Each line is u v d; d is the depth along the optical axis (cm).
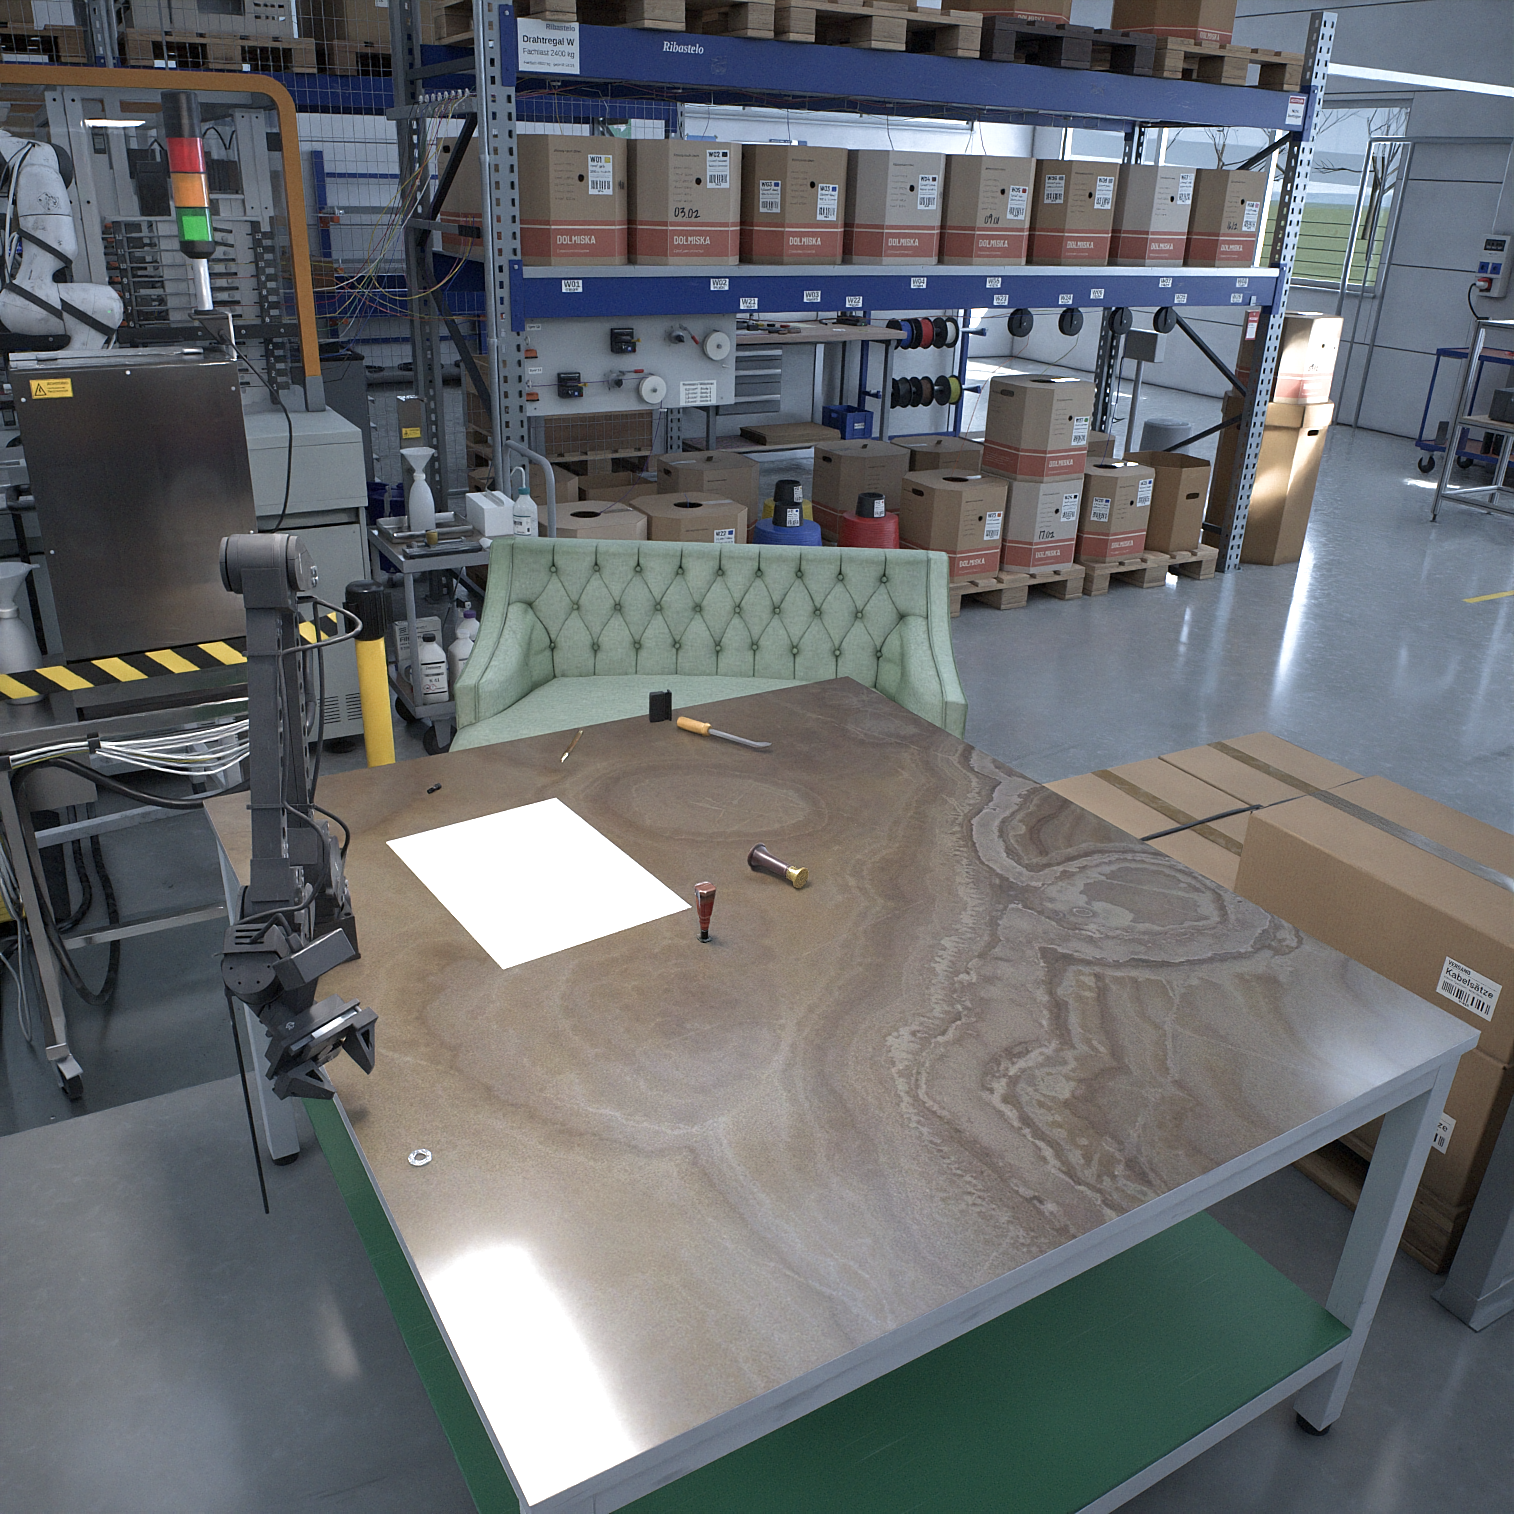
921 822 212.0
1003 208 498.7
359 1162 207.8
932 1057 155.1
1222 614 572.7
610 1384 111.5
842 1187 134.6
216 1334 204.1
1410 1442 191.9
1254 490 638.7
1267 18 1066.2
